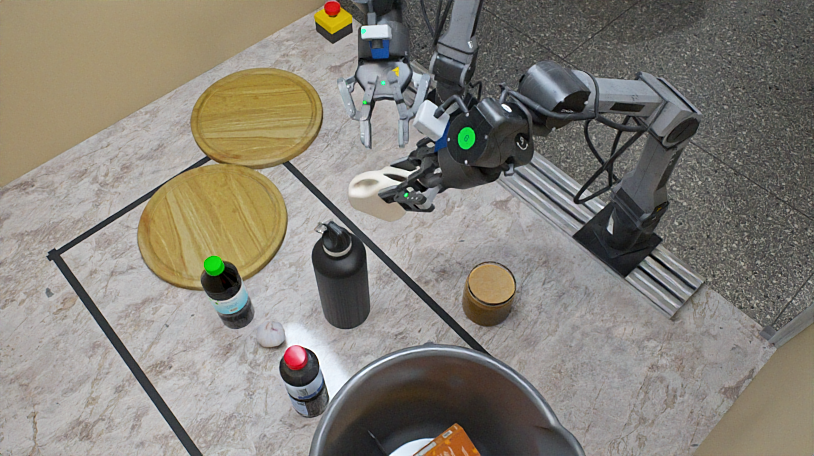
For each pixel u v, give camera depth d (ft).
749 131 7.867
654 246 4.030
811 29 8.895
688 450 3.466
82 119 4.505
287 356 2.994
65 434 3.495
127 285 3.993
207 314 3.889
